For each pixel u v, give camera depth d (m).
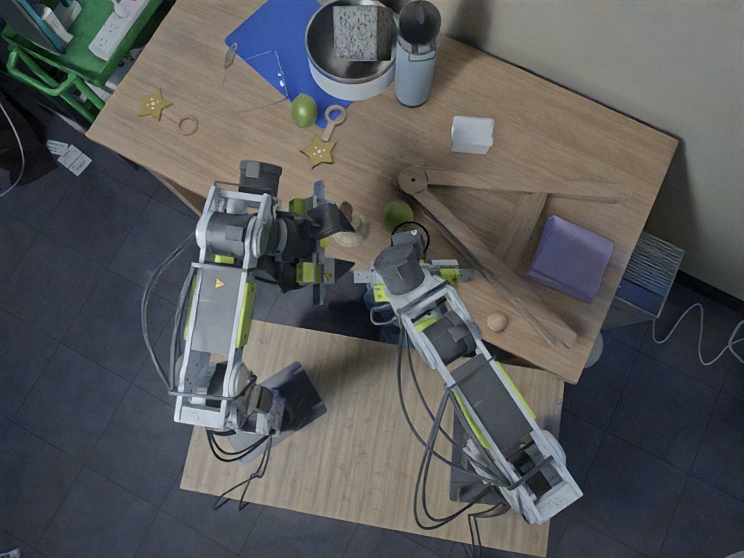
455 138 1.119
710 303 1.787
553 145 1.118
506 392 0.638
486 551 1.632
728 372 1.739
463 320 0.652
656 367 1.744
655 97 1.066
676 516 1.647
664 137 1.120
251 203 0.709
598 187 1.060
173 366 0.624
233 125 1.134
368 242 1.077
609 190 1.058
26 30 1.099
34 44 1.174
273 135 1.128
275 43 1.171
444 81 1.151
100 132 1.133
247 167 0.703
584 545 1.633
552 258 1.059
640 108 1.117
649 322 1.776
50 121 1.939
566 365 1.022
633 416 1.712
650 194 1.094
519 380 1.089
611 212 1.086
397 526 1.032
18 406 1.734
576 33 1.013
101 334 1.782
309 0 1.194
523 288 1.018
